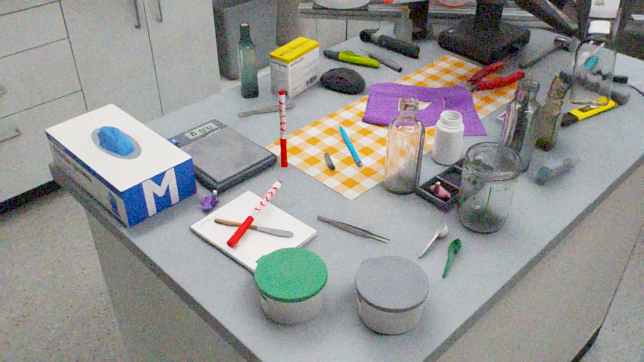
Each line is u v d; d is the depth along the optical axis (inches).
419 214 37.65
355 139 44.32
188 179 38.18
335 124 46.00
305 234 35.56
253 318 30.95
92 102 89.35
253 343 29.69
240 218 36.67
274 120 46.50
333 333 30.22
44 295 77.32
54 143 39.75
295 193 39.25
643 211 57.58
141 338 46.47
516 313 40.81
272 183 40.09
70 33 82.53
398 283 30.08
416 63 54.56
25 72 80.50
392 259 31.40
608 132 45.46
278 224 36.25
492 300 32.70
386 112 46.94
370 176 40.72
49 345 71.11
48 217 89.54
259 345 29.60
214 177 38.99
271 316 30.67
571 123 46.14
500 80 50.47
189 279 33.09
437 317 31.09
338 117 46.86
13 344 71.19
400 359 29.01
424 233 36.24
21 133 83.73
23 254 83.26
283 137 40.16
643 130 45.72
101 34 85.76
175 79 98.08
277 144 43.77
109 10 85.06
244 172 39.88
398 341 29.85
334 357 29.07
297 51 48.26
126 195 35.17
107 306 75.93
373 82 51.59
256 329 30.38
